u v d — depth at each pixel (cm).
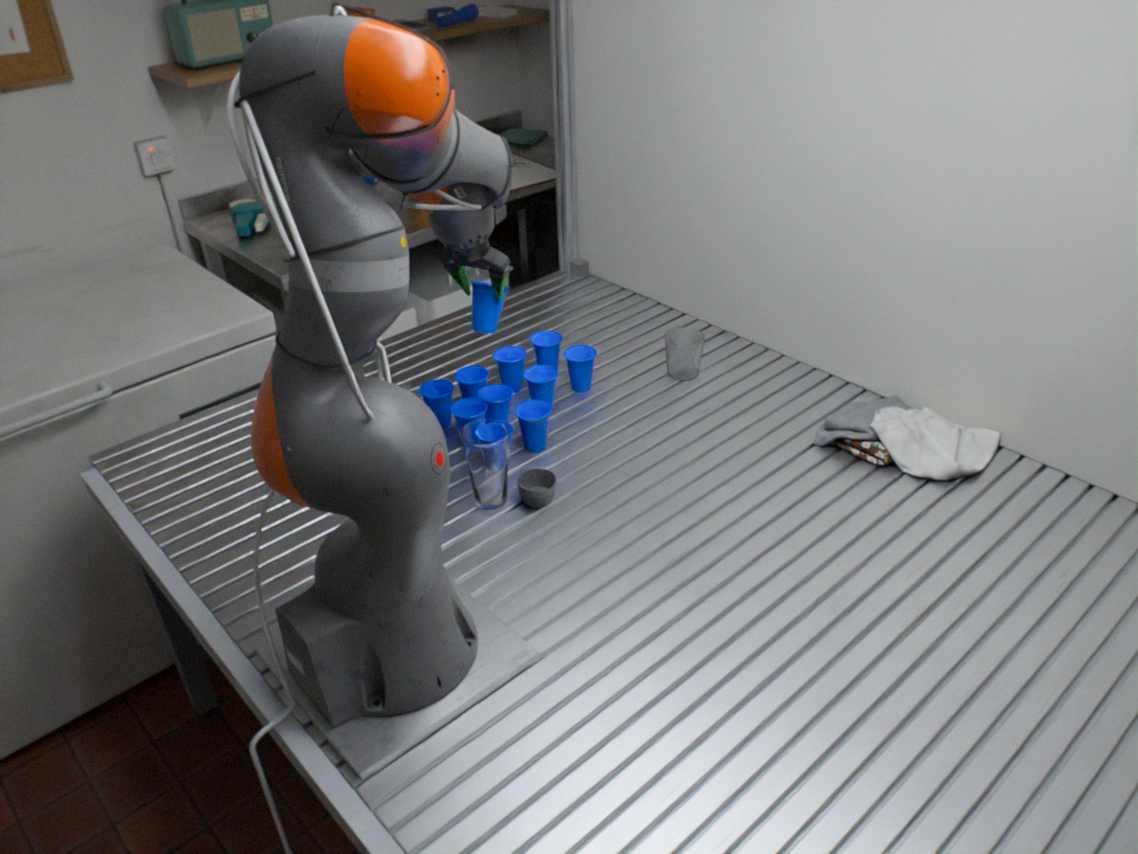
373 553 110.3
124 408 192.7
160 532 157.8
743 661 129.1
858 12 159.1
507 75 311.6
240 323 203.6
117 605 209.8
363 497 104.2
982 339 165.9
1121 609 135.1
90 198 235.2
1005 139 148.8
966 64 148.7
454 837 107.4
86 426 188.5
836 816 108.2
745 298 205.6
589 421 182.8
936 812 108.2
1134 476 154.5
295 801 197.8
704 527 154.1
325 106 92.1
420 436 105.6
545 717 122.9
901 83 158.4
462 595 139.7
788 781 112.5
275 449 105.3
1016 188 150.6
